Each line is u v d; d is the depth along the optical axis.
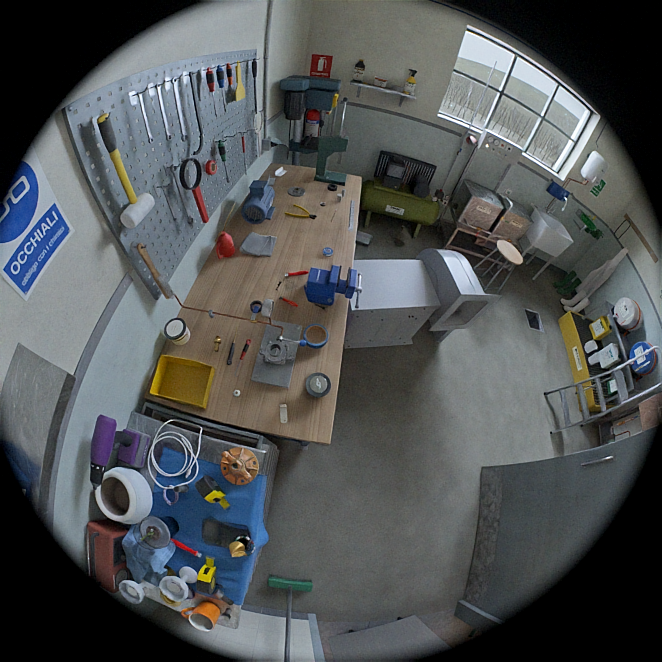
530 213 2.457
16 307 0.249
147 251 0.667
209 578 0.435
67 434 0.400
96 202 0.417
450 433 1.725
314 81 1.270
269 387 0.872
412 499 1.458
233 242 1.206
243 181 1.315
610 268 2.037
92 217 0.422
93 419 0.512
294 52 1.244
